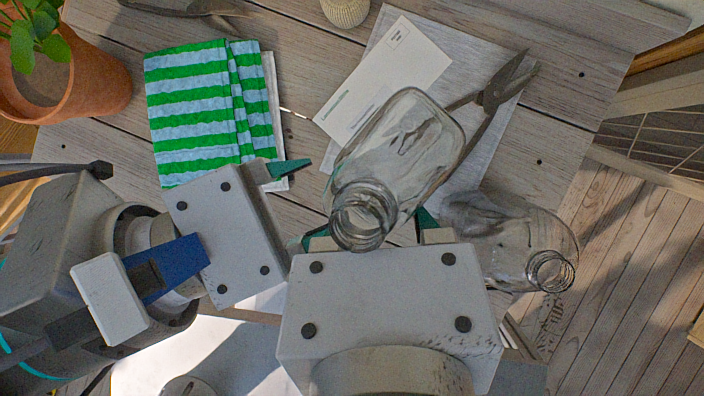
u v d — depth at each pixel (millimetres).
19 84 526
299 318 142
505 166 565
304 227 618
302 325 139
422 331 131
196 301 270
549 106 547
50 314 174
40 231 194
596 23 485
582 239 1401
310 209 619
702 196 1227
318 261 159
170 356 779
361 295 146
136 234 223
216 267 223
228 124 571
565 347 1457
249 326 748
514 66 528
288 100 595
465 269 148
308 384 149
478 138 548
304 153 603
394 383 111
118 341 141
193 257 209
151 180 642
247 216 222
